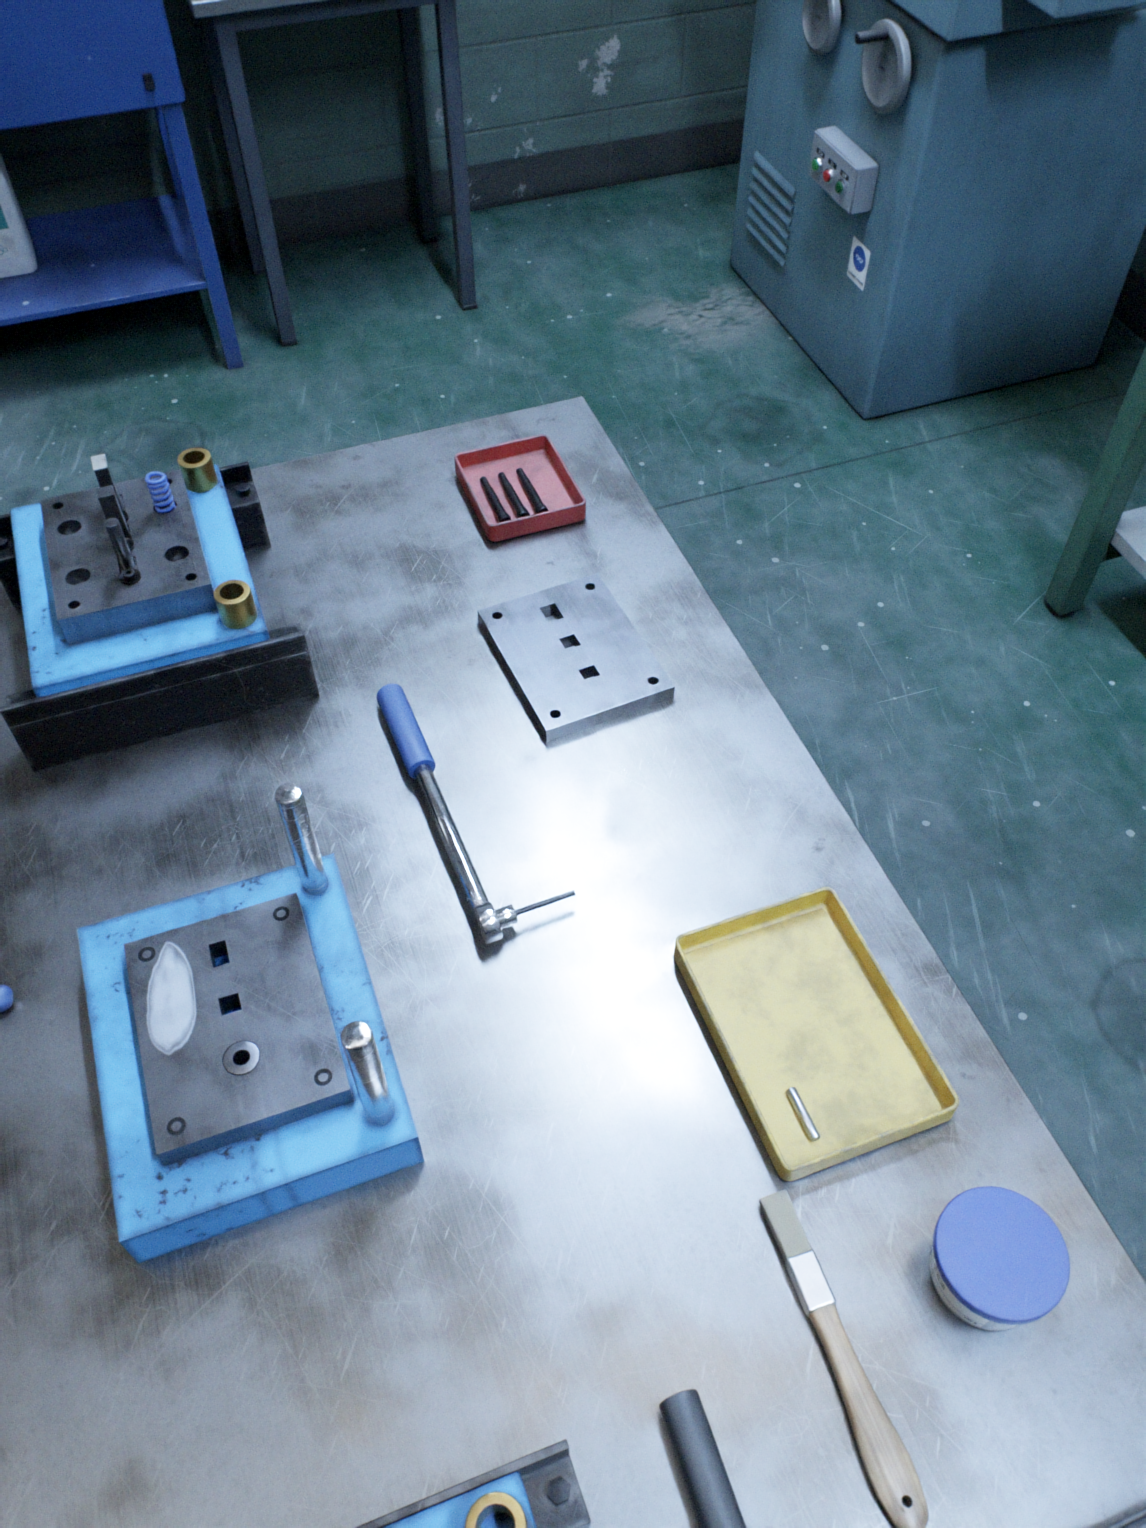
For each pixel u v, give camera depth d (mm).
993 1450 758
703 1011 931
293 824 886
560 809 1068
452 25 2481
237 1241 837
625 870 1028
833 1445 759
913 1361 789
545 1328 802
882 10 2222
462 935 989
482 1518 648
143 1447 759
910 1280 821
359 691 1156
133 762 1102
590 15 3007
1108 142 2361
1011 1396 777
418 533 1298
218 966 897
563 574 1258
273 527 1304
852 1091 901
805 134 2582
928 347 2586
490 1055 923
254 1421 768
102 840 1048
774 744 1115
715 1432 764
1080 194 2429
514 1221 845
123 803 1072
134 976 892
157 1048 856
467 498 1334
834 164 2416
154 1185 816
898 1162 871
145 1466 752
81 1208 851
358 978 913
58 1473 750
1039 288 2574
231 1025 867
